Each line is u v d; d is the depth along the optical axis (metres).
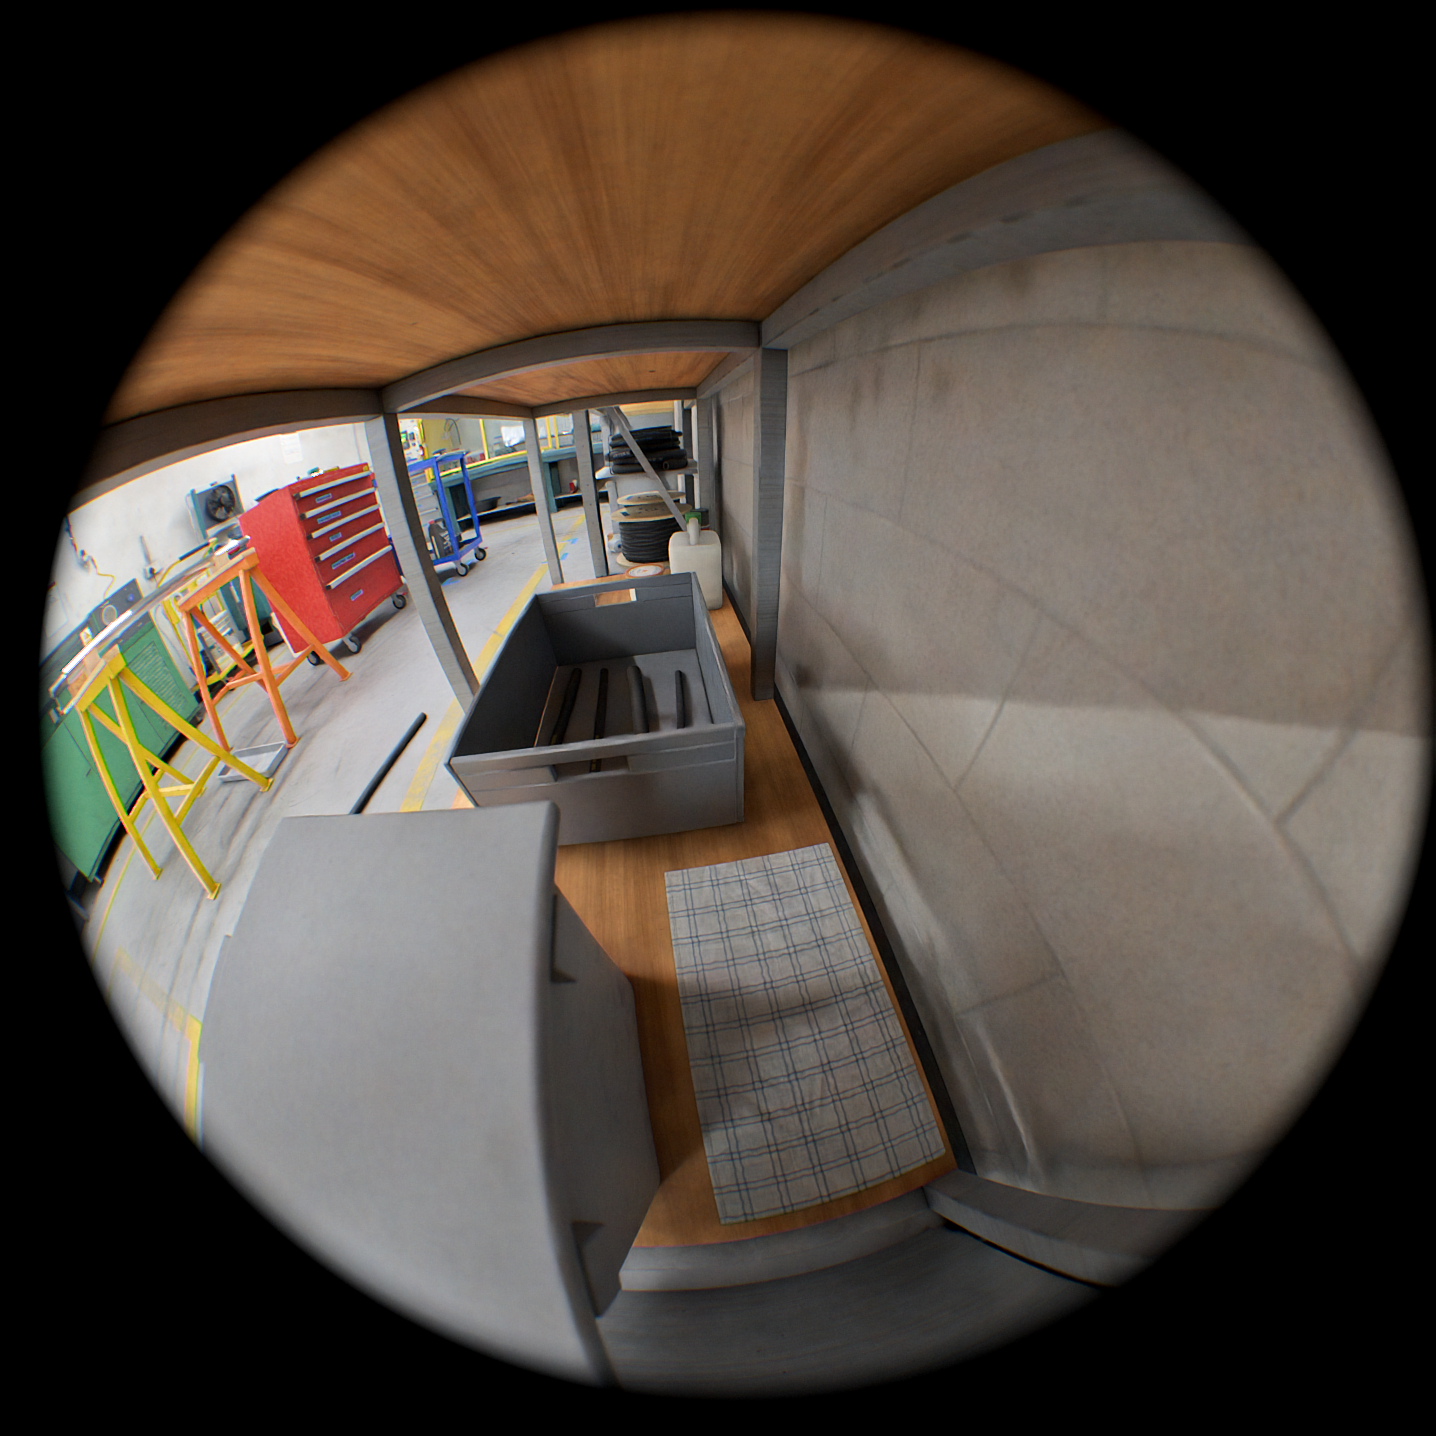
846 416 0.407
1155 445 0.098
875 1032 0.317
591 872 0.481
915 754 0.404
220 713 1.028
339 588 1.238
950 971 0.336
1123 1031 0.119
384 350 0.183
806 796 0.587
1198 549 0.095
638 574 1.024
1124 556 0.142
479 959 0.126
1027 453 0.187
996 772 0.280
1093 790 0.184
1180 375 0.063
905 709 0.416
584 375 0.618
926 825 0.391
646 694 0.767
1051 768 0.221
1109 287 0.067
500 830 0.181
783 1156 0.215
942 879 0.361
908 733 0.415
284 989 0.077
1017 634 0.241
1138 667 0.146
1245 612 0.076
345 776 0.810
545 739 0.664
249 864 0.496
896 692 0.431
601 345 0.344
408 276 0.095
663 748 0.417
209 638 1.012
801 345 0.461
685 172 0.075
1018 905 0.248
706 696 0.765
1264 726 0.071
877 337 0.291
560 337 0.323
